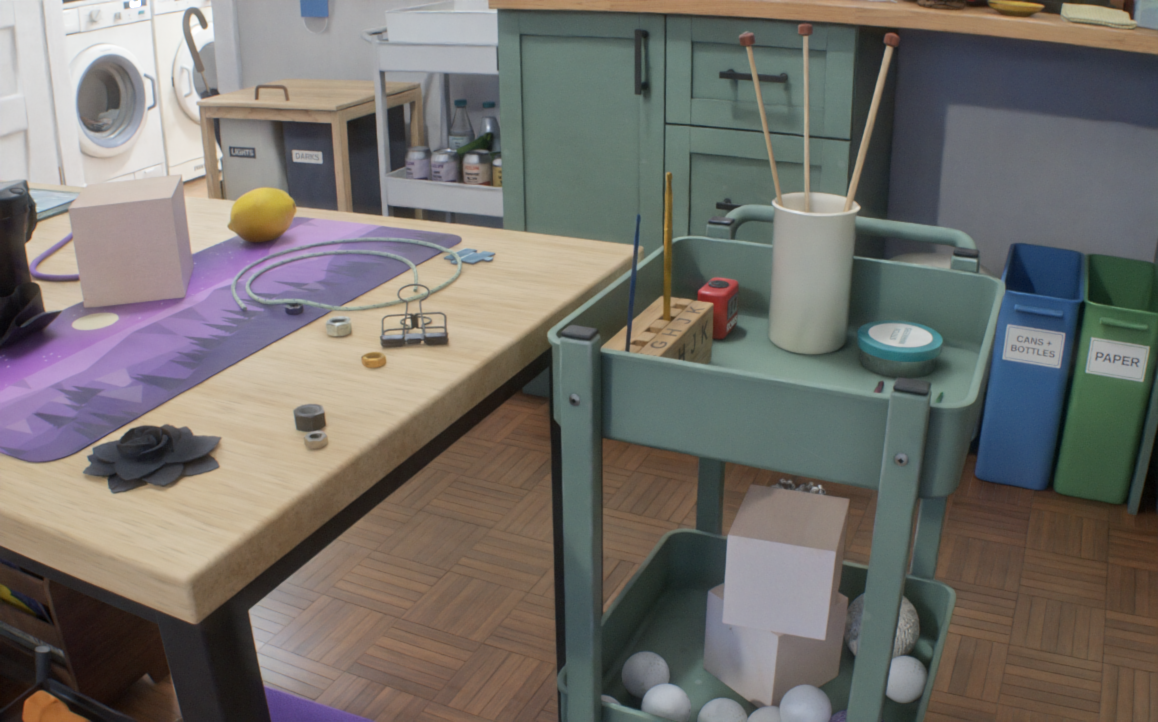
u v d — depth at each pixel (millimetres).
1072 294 2201
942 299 908
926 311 918
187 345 808
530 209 2262
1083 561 1819
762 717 881
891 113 2305
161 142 4336
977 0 1888
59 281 967
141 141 4232
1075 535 1899
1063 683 1520
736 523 905
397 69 2394
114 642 1454
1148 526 1914
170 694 1528
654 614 1084
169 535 561
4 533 589
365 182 2660
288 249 1021
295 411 676
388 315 818
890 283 923
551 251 1016
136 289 897
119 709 1490
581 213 2216
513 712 1510
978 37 2219
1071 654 1584
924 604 1022
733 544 891
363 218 1135
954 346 914
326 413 700
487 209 2431
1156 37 1604
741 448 726
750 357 897
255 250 1033
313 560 1872
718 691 972
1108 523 1932
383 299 900
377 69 2443
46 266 1012
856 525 1960
